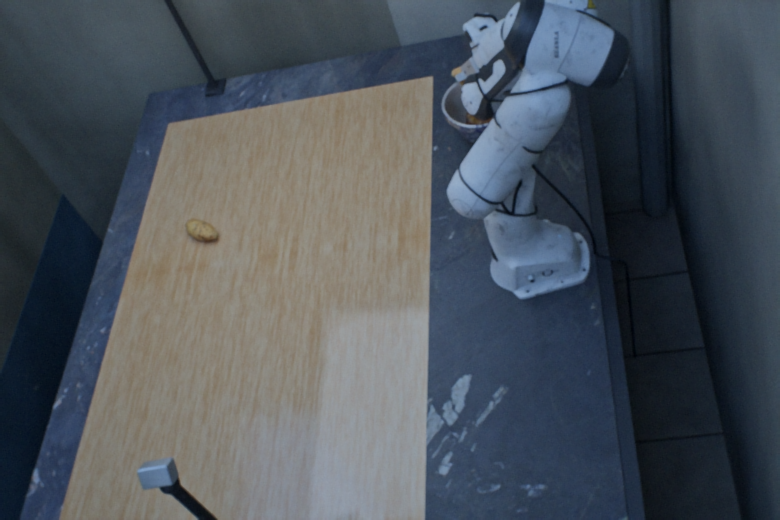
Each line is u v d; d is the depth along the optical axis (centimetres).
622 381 178.8
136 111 290.9
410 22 260.3
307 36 265.6
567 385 181.1
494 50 185.4
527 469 172.3
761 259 162.2
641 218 313.5
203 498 186.5
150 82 281.0
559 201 210.9
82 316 227.9
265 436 191.9
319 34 264.9
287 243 225.0
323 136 246.3
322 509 178.0
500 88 175.4
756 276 169.7
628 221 314.1
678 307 288.2
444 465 177.2
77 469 199.1
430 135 235.7
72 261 323.4
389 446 182.8
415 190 224.9
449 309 200.0
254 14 259.8
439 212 218.5
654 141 281.2
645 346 282.7
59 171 314.2
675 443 260.8
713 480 251.4
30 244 300.8
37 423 291.0
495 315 195.9
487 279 202.4
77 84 282.3
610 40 146.4
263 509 181.4
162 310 222.0
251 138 253.6
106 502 191.9
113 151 305.7
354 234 221.1
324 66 265.4
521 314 194.3
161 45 269.4
